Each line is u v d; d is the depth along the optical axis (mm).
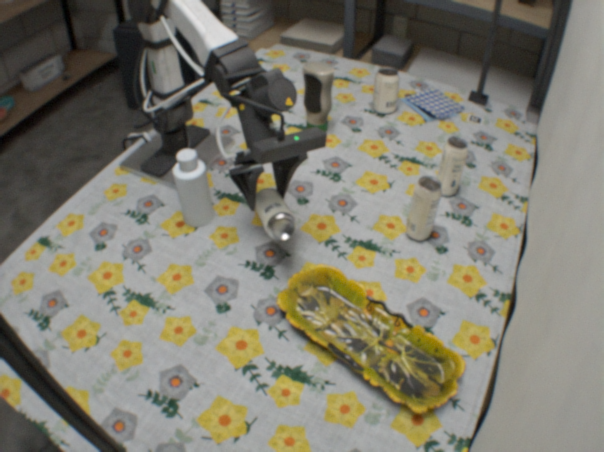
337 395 678
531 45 1807
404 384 680
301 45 1958
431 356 711
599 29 605
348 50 1793
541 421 352
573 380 319
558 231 633
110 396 660
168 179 1011
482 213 969
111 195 997
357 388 687
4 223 1965
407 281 837
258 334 755
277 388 686
